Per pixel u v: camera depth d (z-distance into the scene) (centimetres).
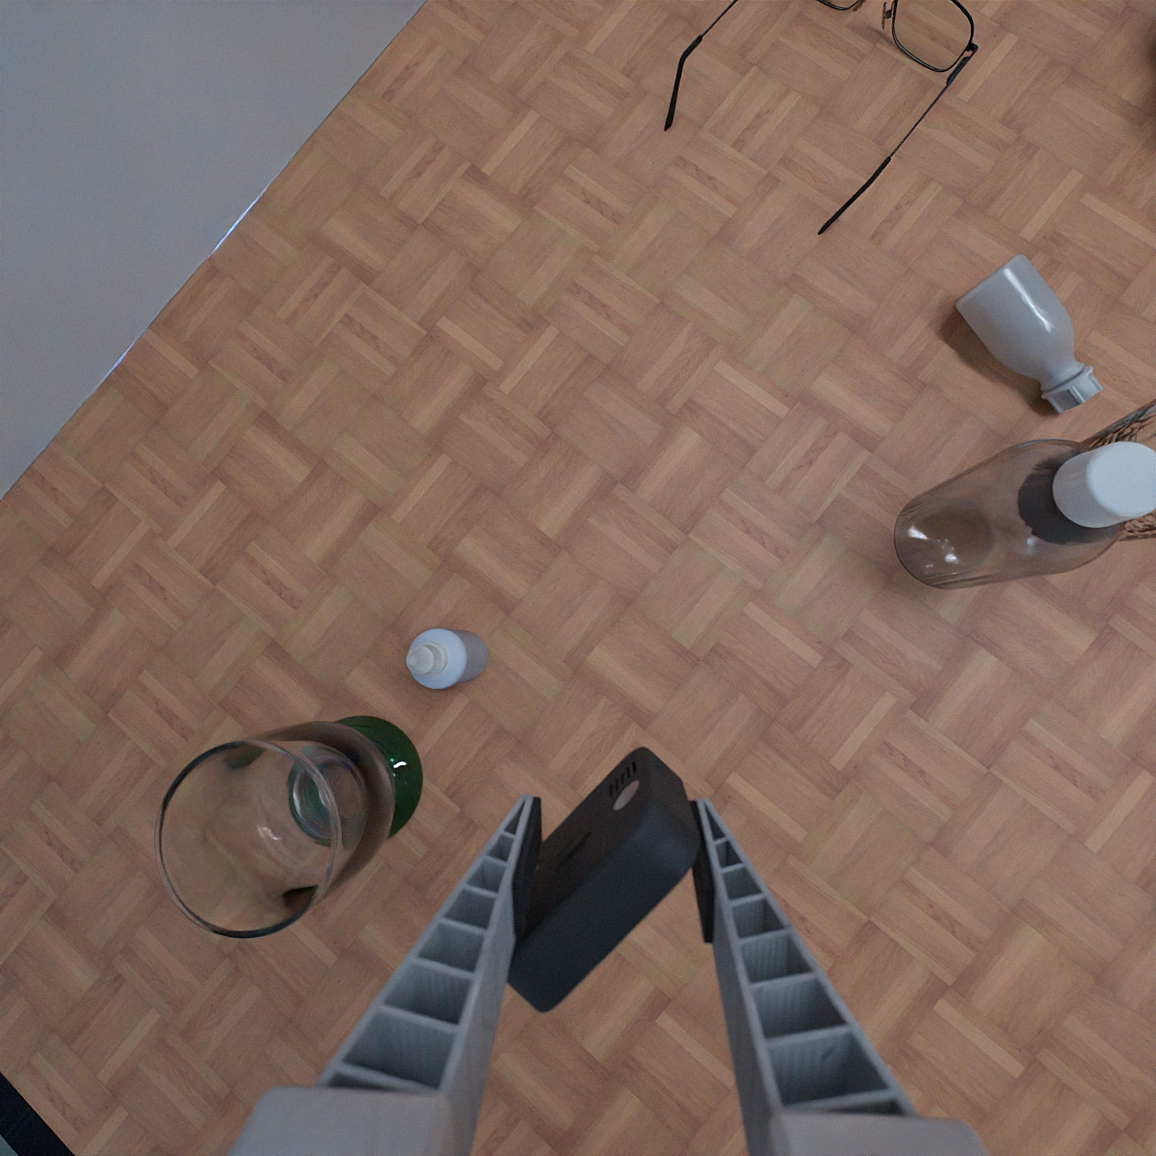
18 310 33.9
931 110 37.5
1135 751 33.2
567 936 12.5
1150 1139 31.4
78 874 37.4
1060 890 32.8
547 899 13.4
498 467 37.6
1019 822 33.3
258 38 34.6
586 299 38.1
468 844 35.6
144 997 36.3
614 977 34.3
